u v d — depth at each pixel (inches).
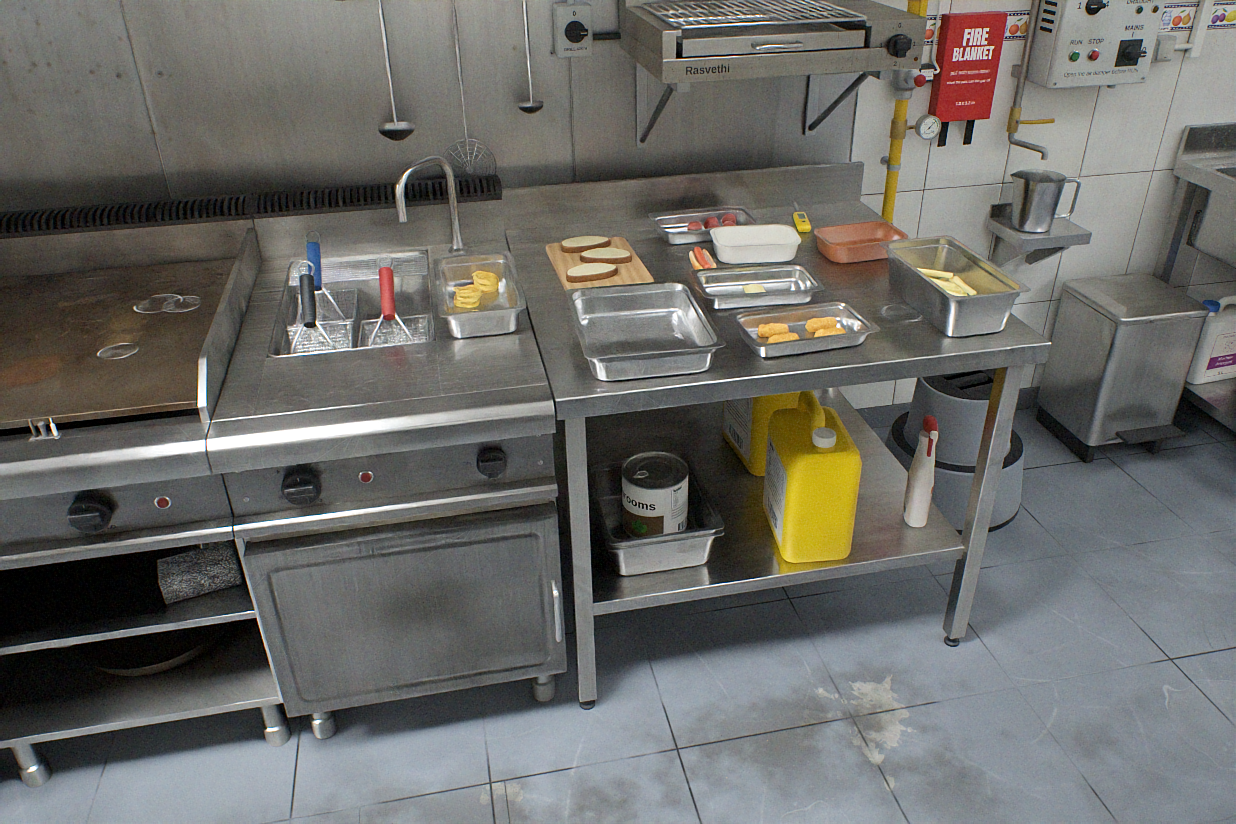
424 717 86.56
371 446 66.73
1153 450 121.50
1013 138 109.25
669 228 98.42
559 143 100.63
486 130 98.43
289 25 89.94
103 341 76.61
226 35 89.27
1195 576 101.55
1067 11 99.75
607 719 86.05
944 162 110.88
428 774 81.21
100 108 90.11
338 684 78.26
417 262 92.70
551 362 73.37
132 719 78.20
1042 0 103.04
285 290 86.42
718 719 85.87
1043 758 81.70
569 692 88.87
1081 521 110.03
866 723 85.24
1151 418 118.10
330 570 72.54
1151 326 110.89
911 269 79.05
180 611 75.76
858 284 85.48
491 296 84.12
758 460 96.66
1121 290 115.61
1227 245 112.12
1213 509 111.63
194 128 92.65
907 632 94.99
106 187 93.64
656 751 82.92
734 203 102.84
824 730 84.62
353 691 79.08
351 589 73.82
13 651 72.92
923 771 80.74
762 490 95.82
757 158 105.95
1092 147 113.89
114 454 63.57
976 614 97.05
